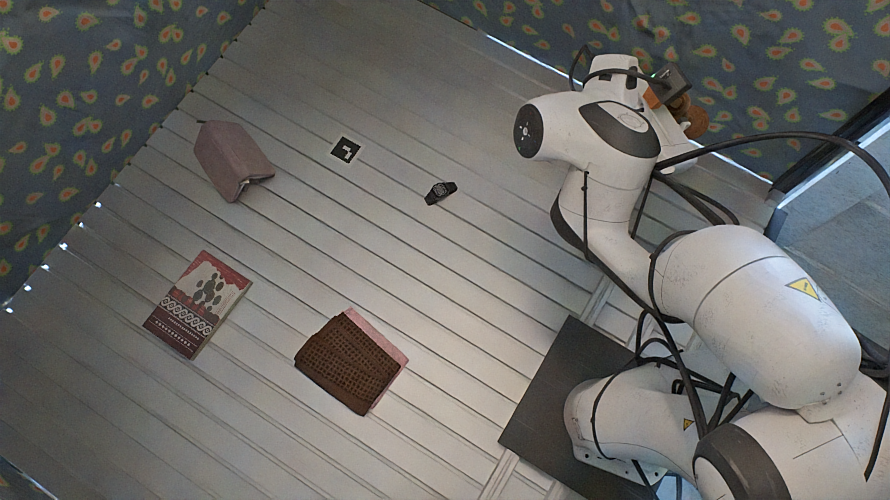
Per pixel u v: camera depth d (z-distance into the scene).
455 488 1.182
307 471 1.190
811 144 1.231
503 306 1.296
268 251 1.343
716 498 0.523
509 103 1.450
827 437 0.505
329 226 1.353
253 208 1.362
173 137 1.417
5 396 1.231
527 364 1.258
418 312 1.303
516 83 1.467
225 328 1.277
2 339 1.268
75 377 1.244
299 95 1.453
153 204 1.364
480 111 1.443
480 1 1.421
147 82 1.318
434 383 1.245
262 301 1.296
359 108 1.453
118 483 1.181
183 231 1.344
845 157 1.580
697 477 0.549
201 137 1.354
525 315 1.302
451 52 1.494
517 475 1.202
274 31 1.510
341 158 1.402
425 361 1.258
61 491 1.175
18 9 0.980
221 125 1.358
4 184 1.131
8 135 1.084
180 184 1.379
